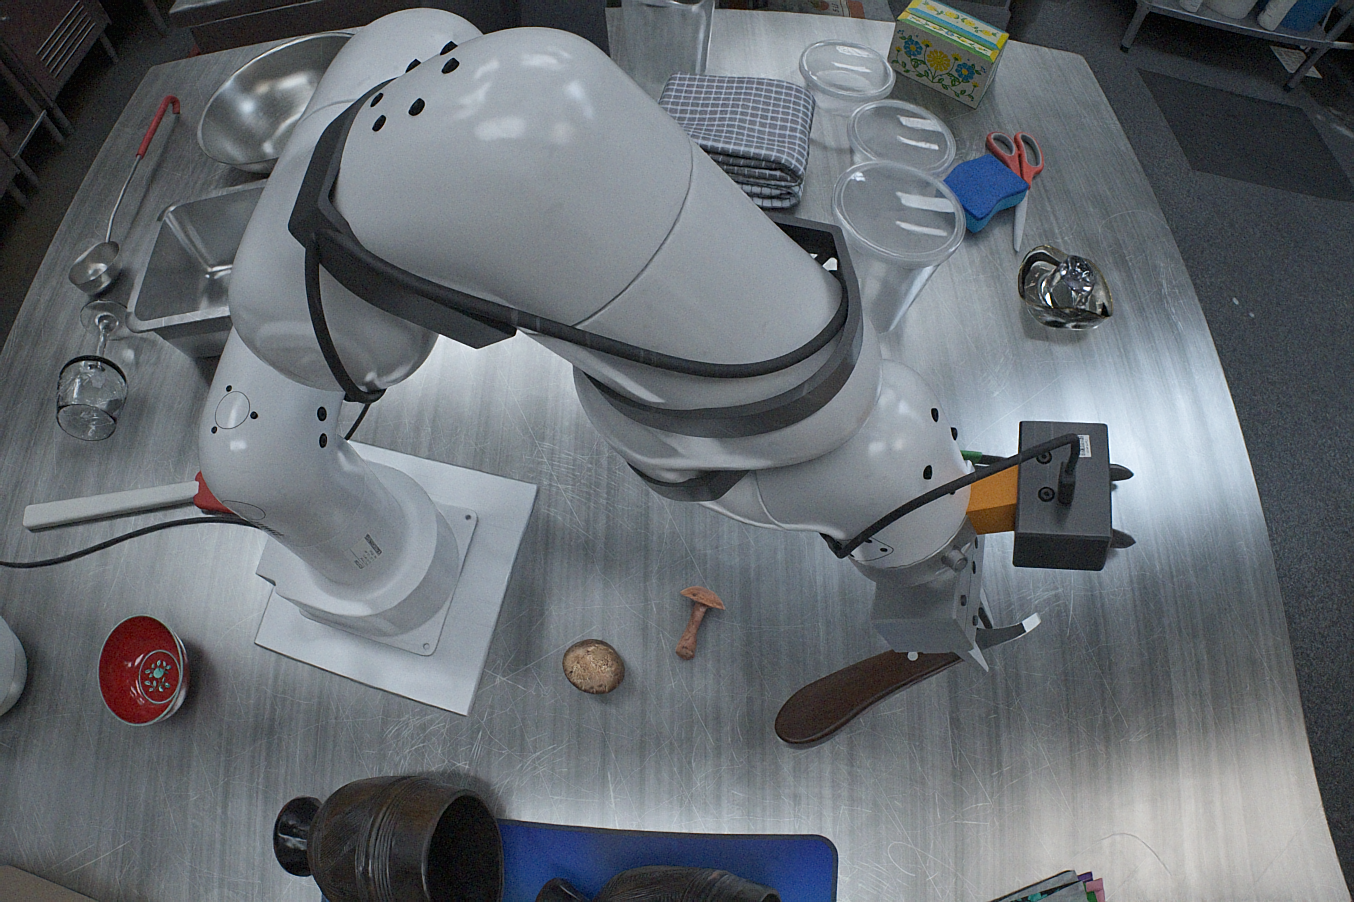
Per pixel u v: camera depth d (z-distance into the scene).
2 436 0.689
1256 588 0.616
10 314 1.829
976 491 0.356
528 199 0.176
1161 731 0.562
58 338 0.747
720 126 0.771
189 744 0.560
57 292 0.778
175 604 0.615
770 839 0.540
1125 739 0.562
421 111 0.173
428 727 0.578
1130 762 0.553
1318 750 1.291
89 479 0.668
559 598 0.626
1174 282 0.779
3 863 0.499
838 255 0.255
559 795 0.557
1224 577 0.623
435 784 0.481
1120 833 0.526
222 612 0.614
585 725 0.581
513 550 0.634
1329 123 2.286
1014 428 0.693
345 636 0.600
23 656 0.565
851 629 0.614
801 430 0.263
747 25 0.958
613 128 0.181
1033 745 0.566
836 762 0.567
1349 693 1.342
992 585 0.628
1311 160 2.162
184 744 0.560
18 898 0.445
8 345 0.745
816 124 0.868
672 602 0.625
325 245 0.192
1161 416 0.700
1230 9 2.130
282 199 0.211
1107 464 0.322
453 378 0.715
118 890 0.497
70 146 2.161
